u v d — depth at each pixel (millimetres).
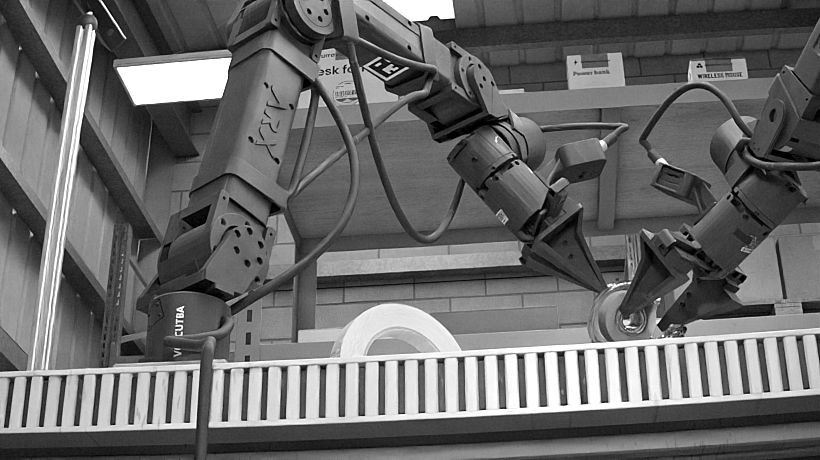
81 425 813
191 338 879
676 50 8653
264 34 1082
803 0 8188
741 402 764
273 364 815
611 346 790
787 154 1177
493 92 1305
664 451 797
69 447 859
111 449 854
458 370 800
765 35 8471
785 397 758
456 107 1296
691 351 782
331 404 798
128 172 8406
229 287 921
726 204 1201
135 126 8617
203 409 776
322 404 802
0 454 863
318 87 1089
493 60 8774
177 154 8781
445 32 8418
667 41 8583
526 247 1294
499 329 1985
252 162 1006
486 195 1292
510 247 8158
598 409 772
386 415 788
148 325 912
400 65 1243
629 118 2156
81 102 1597
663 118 2155
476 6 8200
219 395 811
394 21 1232
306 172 2313
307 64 1095
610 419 787
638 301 1213
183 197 8653
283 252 8351
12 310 6338
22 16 6420
